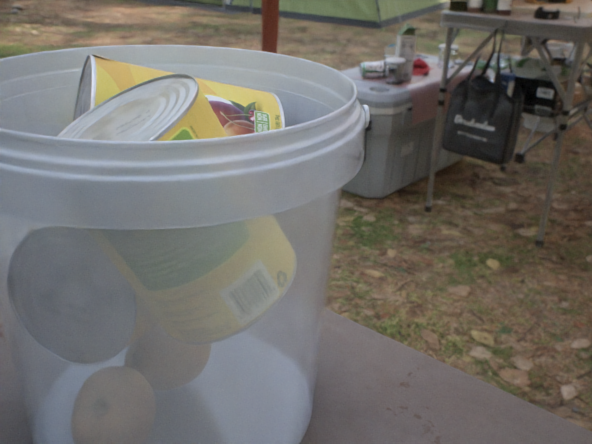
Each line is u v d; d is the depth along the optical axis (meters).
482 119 2.450
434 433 0.406
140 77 0.352
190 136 0.277
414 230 2.697
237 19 7.540
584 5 2.561
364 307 2.165
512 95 2.467
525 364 1.918
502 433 0.409
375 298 2.220
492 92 2.403
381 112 2.774
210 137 0.287
